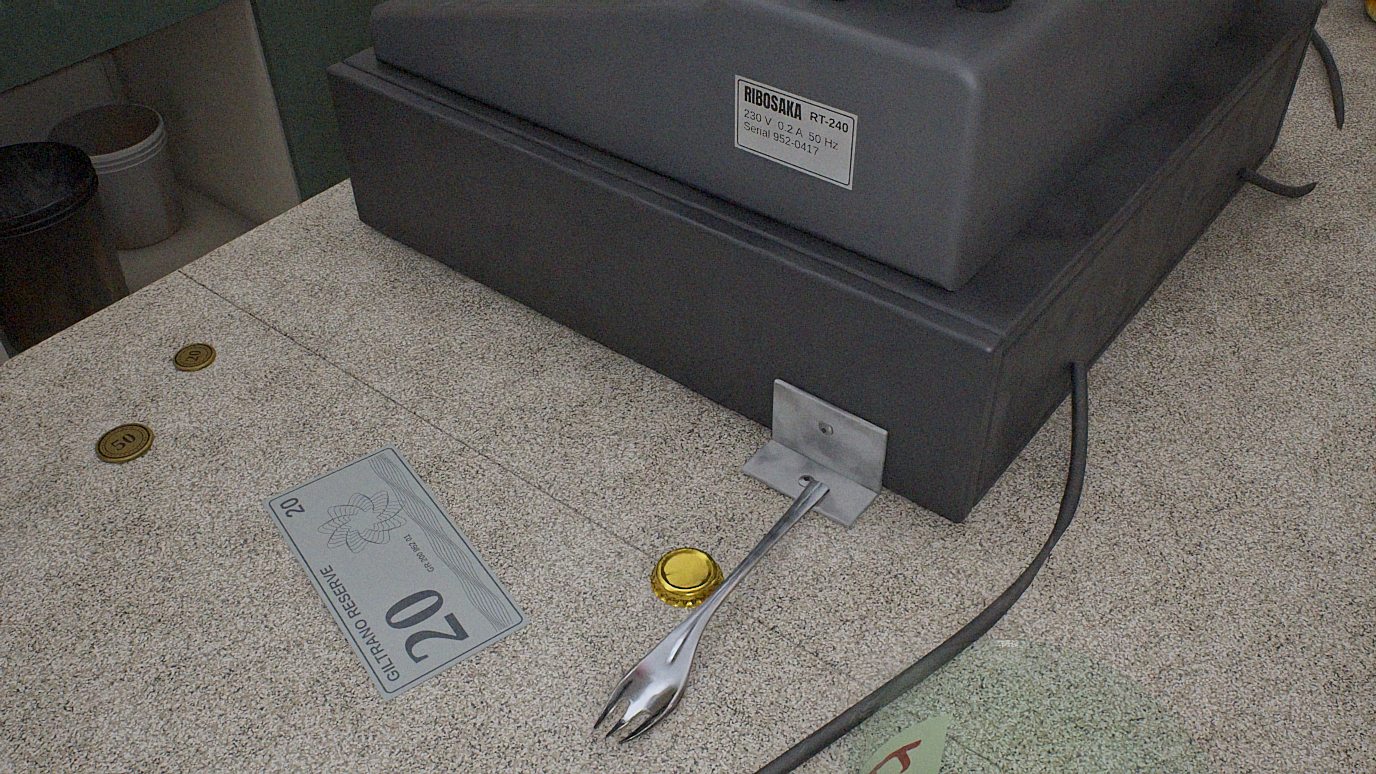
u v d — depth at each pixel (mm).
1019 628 500
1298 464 569
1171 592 513
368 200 713
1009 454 554
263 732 469
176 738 468
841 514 545
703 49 512
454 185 648
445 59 629
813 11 475
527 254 639
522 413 606
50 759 462
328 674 489
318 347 650
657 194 563
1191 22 618
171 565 535
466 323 663
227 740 467
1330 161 775
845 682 481
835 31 467
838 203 510
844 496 554
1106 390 611
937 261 492
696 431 594
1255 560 525
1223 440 582
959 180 466
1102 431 588
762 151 521
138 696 483
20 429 605
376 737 466
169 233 2236
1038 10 473
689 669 480
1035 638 496
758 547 522
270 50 1930
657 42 527
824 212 517
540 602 515
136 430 599
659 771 453
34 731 471
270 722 472
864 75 467
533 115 607
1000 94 454
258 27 1909
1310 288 673
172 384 629
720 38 503
